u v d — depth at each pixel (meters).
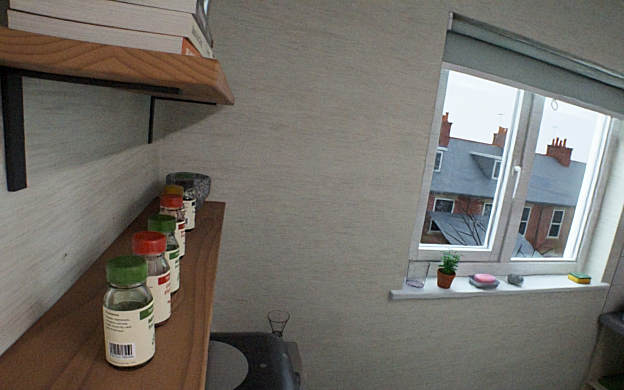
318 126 1.052
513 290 1.405
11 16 0.241
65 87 0.380
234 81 0.954
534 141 1.432
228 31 0.917
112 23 0.259
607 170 1.608
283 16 0.948
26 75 0.279
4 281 0.299
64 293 0.411
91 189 0.485
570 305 1.588
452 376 1.461
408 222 1.215
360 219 1.161
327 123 1.057
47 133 0.352
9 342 0.311
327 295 1.192
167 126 0.929
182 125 0.941
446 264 1.306
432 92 1.130
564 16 1.209
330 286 1.187
